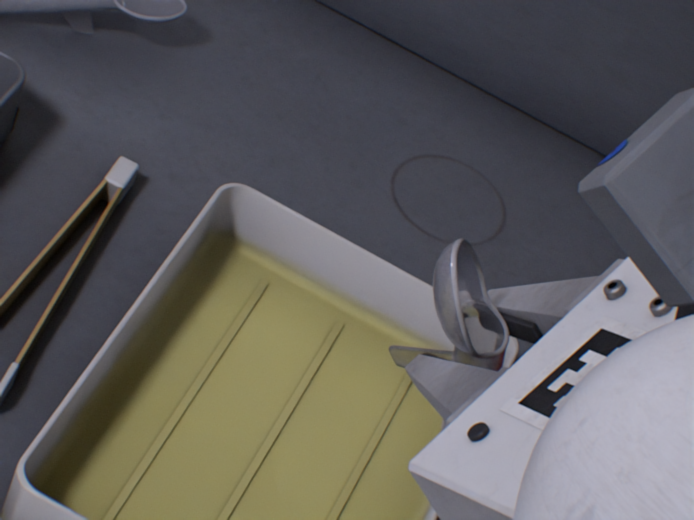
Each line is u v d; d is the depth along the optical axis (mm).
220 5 1201
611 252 1165
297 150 1138
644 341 295
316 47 1203
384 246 1109
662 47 1156
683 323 294
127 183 1059
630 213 436
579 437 288
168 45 1162
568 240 1160
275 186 1113
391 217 1126
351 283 1048
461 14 1195
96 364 929
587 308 556
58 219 1046
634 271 559
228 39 1183
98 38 1148
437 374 601
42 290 1011
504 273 1125
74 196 1061
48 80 1112
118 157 1090
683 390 278
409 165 1159
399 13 1212
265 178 1115
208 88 1149
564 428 293
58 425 914
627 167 436
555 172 1196
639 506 275
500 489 509
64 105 1103
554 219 1168
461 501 522
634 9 1147
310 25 1215
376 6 1215
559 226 1165
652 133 440
